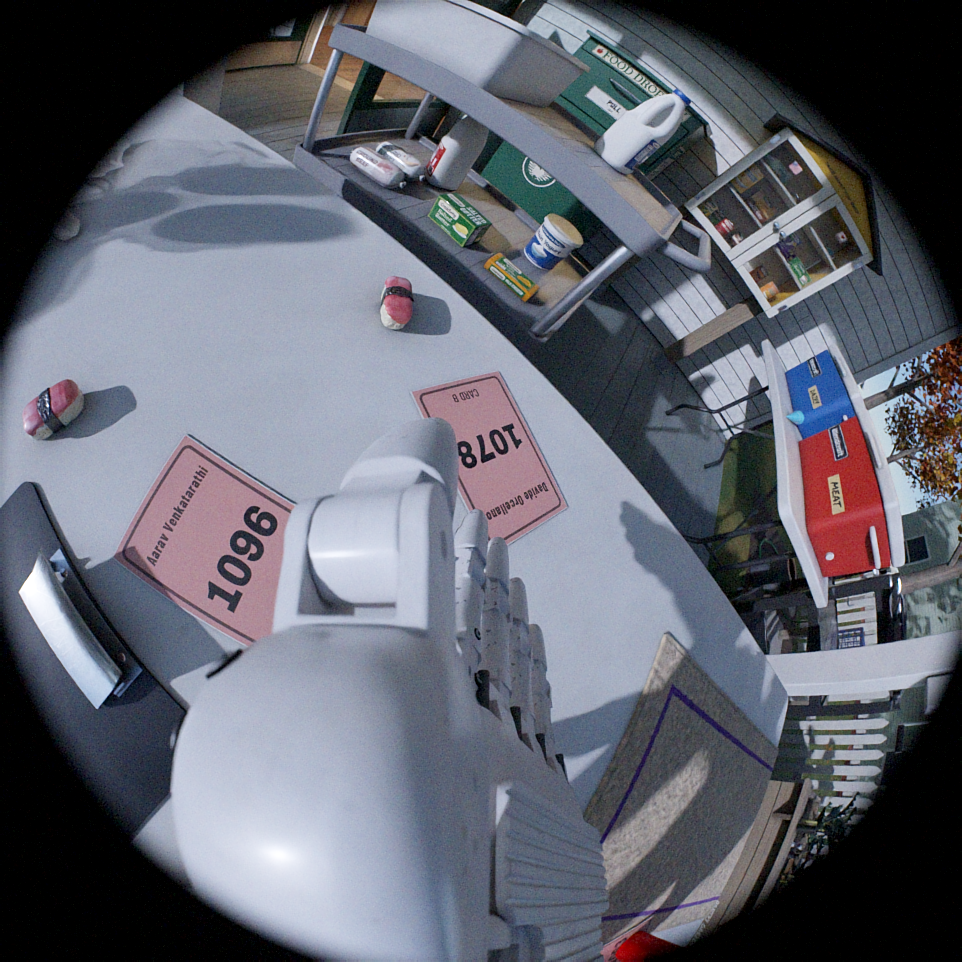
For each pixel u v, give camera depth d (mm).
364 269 307
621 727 309
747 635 492
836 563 854
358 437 263
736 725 418
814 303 1400
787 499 824
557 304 640
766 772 458
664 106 403
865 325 1242
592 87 869
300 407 246
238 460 213
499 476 315
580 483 366
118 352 173
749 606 1318
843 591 940
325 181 606
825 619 1122
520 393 359
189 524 184
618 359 1863
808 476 971
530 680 119
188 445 195
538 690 125
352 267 301
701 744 363
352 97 1031
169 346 199
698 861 308
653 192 663
